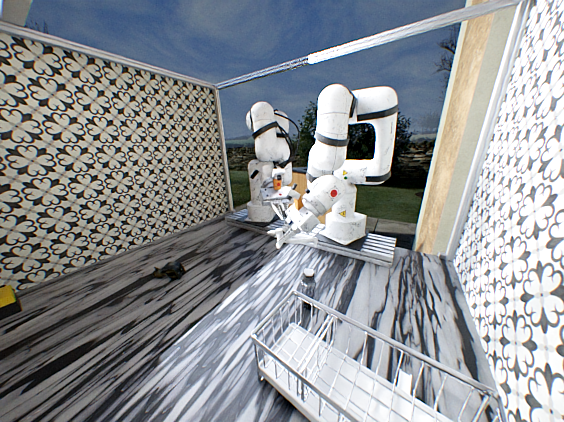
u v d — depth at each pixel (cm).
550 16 33.5
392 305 46.1
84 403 29.6
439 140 159.9
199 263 65.7
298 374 23.1
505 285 32.6
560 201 24.5
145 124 74.4
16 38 48.1
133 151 72.5
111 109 65.4
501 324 31.8
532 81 35.6
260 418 27.4
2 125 48.4
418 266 60.5
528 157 32.7
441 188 123.4
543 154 29.2
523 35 42.2
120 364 35.0
